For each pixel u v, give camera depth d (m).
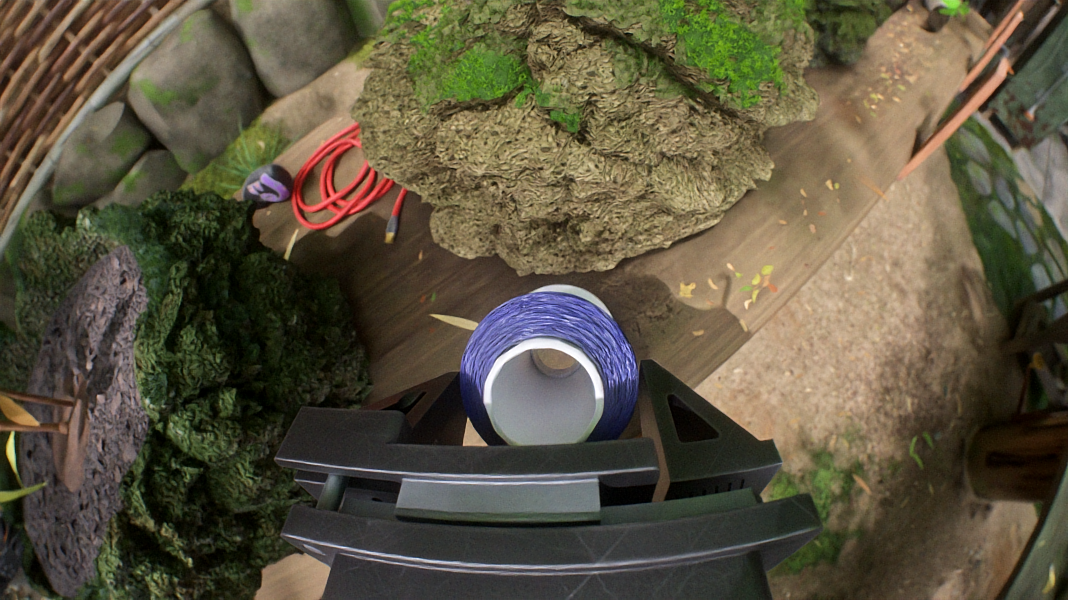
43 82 0.430
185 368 0.133
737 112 0.179
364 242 0.417
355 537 0.055
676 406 0.106
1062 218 0.895
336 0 0.863
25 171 0.501
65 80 0.485
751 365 0.957
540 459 0.066
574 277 0.373
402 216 0.423
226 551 0.165
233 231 0.205
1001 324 0.835
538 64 0.170
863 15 0.346
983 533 0.605
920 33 0.487
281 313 0.212
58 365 0.161
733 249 0.365
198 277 0.167
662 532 0.052
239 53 0.792
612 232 0.252
